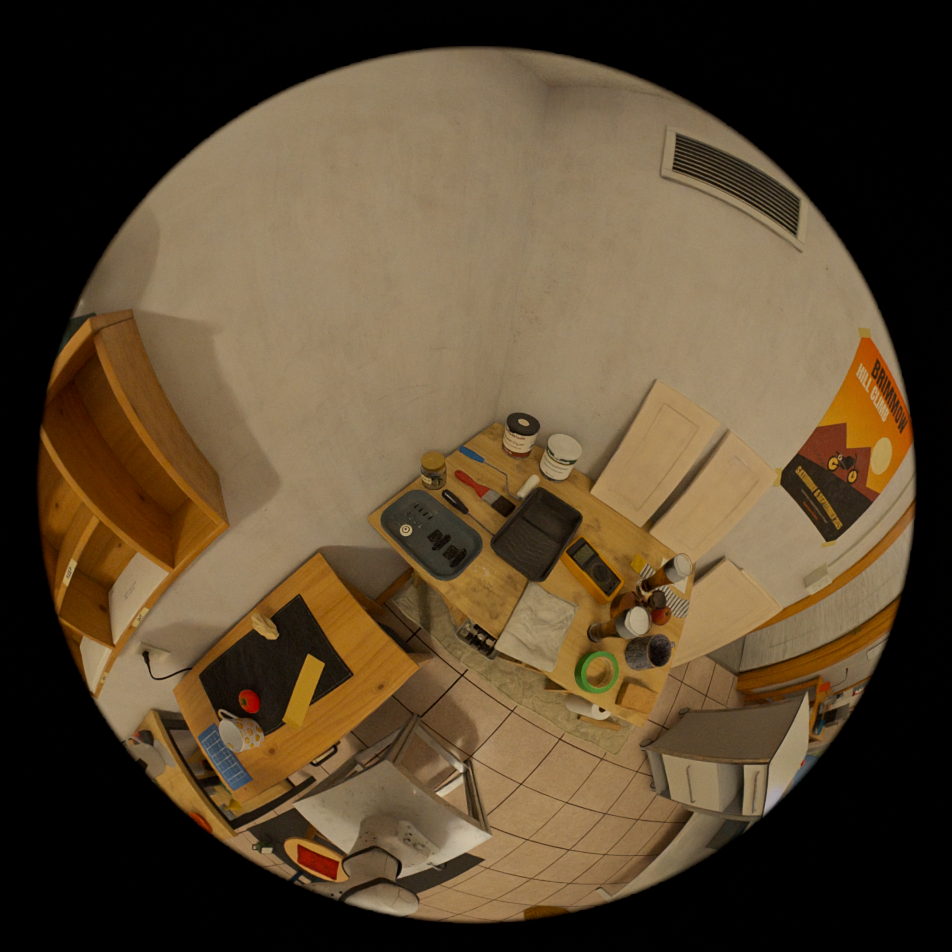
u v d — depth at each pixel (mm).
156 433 107
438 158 180
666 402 521
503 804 500
